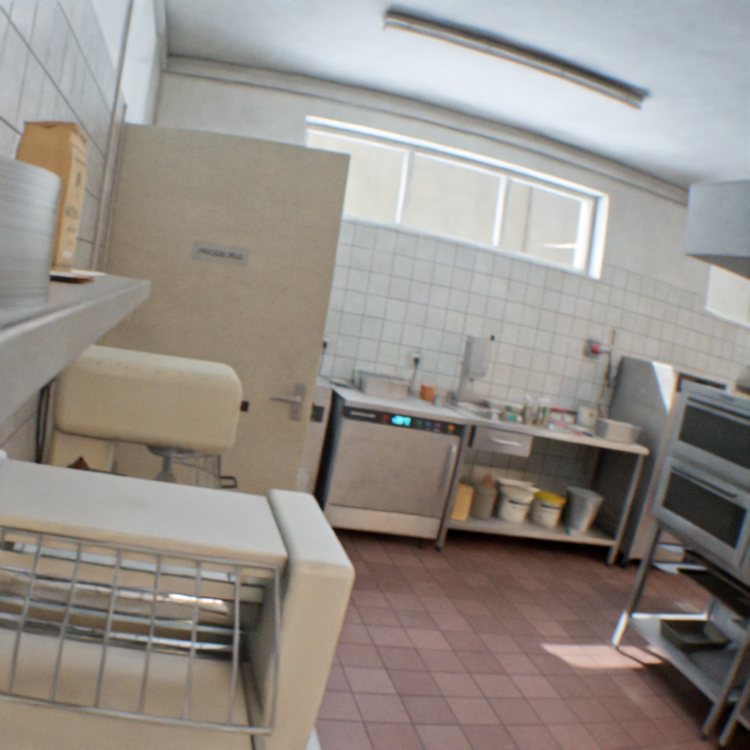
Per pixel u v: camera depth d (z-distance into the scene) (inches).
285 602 27.78
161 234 106.58
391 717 93.49
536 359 181.70
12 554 30.93
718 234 92.56
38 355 10.61
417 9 109.25
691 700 97.63
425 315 180.12
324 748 85.20
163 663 31.44
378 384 167.73
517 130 168.12
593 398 183.59
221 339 108.90
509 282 177.35
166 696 28.80
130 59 100.10
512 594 142.93
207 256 106.40
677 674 107.45
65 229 34.32
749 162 122.05
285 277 105.86
